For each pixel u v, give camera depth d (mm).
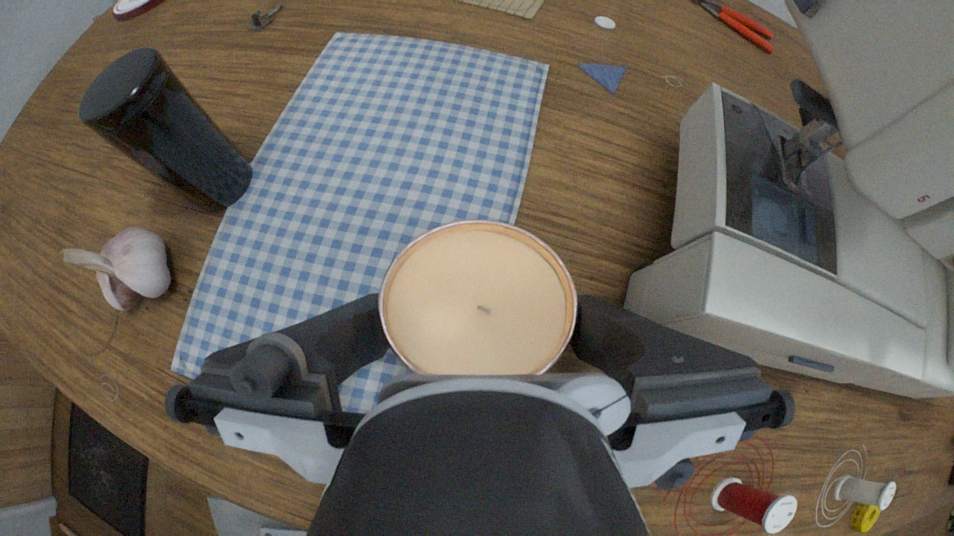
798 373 214
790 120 284
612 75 267
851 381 193
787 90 299
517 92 251
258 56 250
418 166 230
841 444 200
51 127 221
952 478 177
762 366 214
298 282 205
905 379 144
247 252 206
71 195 205
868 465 194
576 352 161
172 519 705
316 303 202
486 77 254
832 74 77
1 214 190
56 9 364
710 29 312
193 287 199
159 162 145
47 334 174
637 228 232
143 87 107
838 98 76
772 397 87
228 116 232
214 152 172
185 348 186
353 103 240
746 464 193
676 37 297
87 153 216
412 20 270
